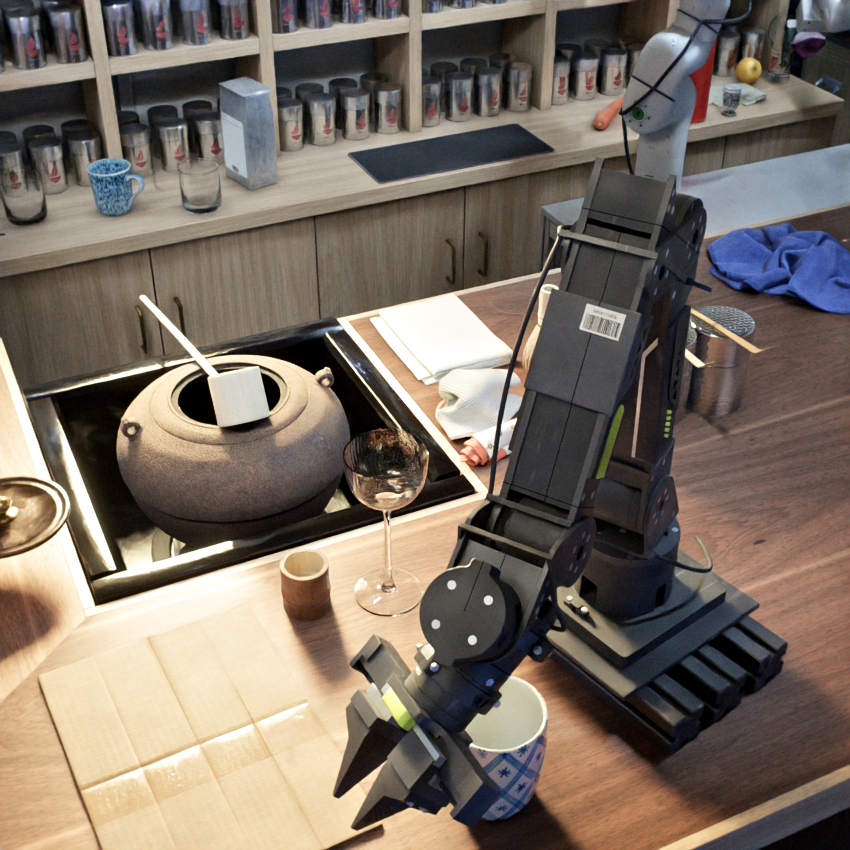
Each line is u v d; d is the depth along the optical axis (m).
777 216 2.525
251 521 1.329
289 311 2.674
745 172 2.713
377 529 1.297
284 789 1.012
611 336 0.838
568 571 0.864
